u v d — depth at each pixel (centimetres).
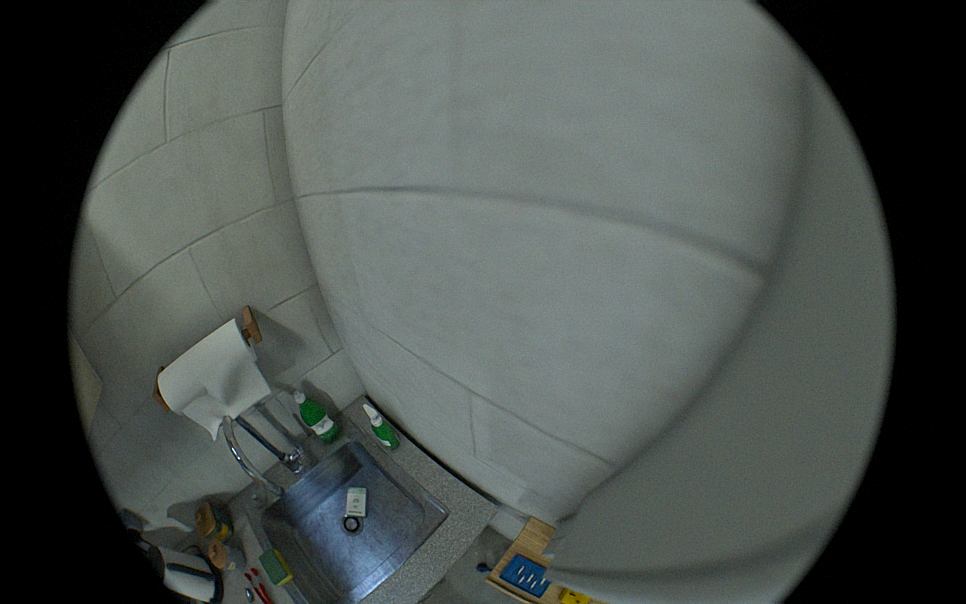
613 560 8.6
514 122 11.2
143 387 15.0
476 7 7.1
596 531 14.4
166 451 18.2
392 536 51.8
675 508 7.1
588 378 17.2
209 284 29.3
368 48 12.3
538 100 9.7
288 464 47.4
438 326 26.2
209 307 30.3
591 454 21.3
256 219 34.7
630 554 7.7
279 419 51.5
